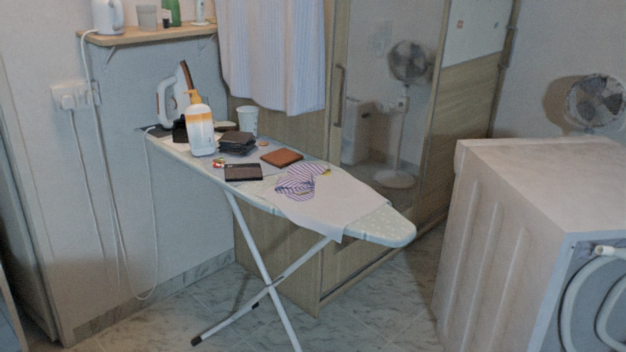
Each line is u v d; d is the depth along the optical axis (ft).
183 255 7.156
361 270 7.371
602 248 3.932
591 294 4.239
